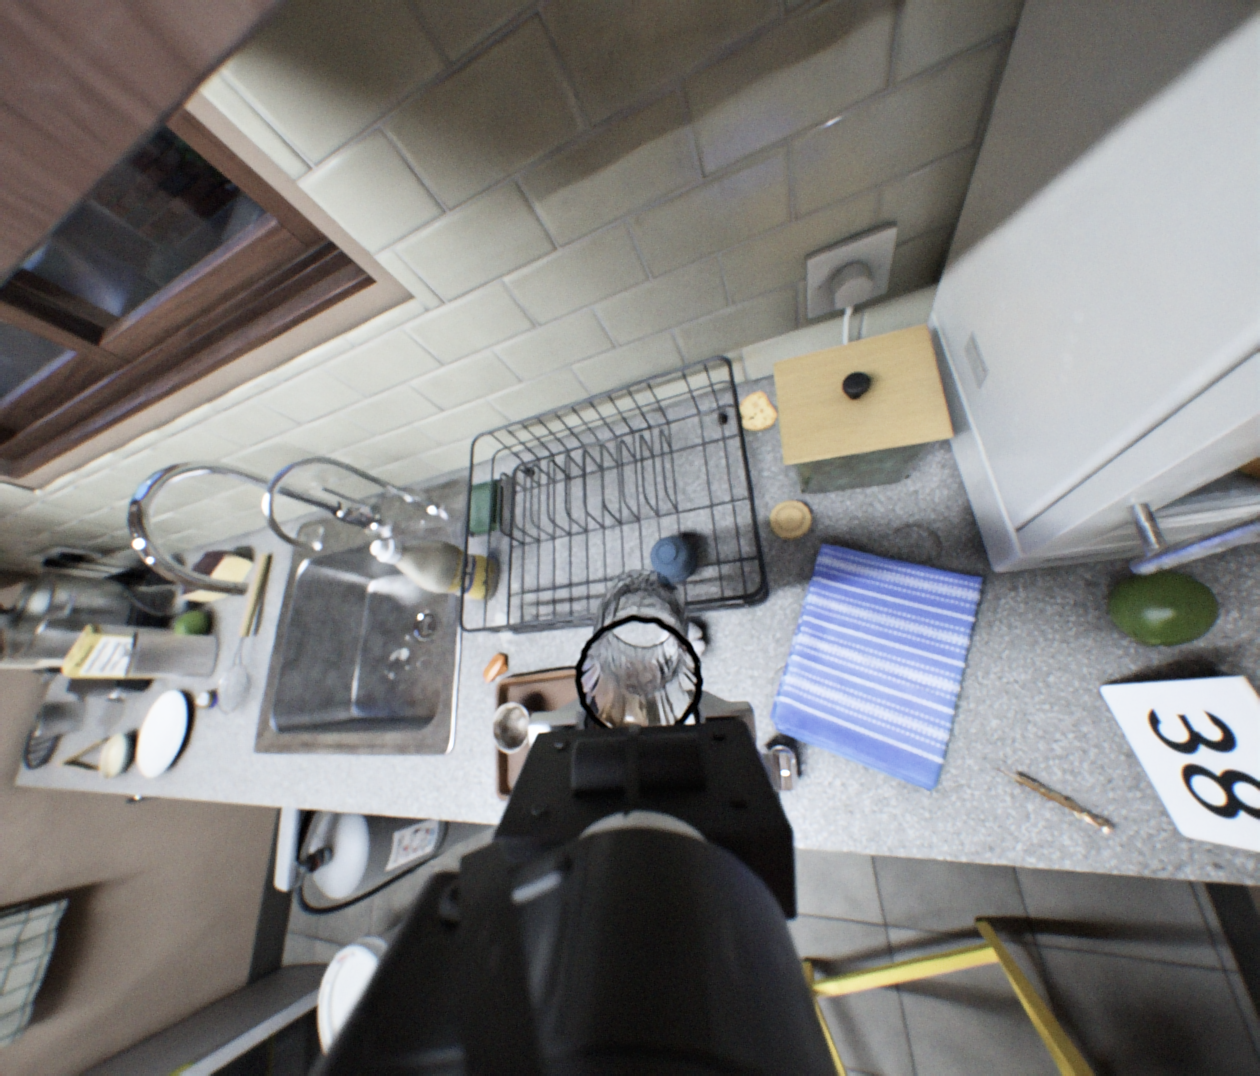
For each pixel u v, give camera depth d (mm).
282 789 835
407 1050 78
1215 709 345
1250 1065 835
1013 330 353
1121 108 224
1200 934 900
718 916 91
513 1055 68
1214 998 872
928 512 526
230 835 1719
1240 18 168
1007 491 409
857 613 516
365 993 88
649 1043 67
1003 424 394
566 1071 66
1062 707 433
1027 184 305
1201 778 360
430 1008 84
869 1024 1058
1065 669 439
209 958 1605
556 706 646
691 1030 70
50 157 102
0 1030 1153
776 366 517
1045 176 286
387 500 942
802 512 573
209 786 924
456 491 865
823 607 529
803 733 497
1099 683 427
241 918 1707
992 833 428
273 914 1802
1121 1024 909
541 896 101
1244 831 340
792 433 486
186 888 1581
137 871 1480
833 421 471
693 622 605
